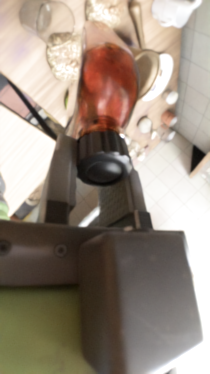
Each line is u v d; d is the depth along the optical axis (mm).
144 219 82
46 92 386
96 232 60
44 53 310
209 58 527
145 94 455
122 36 391
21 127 395
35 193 1264
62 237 53
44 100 400
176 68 664
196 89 728
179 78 764
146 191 1259
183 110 970
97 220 1247
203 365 850
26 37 262
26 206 1442
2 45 246
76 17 287
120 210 90
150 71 419
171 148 1262
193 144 1210
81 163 77
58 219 60
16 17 223
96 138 78
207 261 1026
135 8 315
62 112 469
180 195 1174
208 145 1035
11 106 1101
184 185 1179
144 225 80
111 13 288
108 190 108
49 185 67
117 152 75
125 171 86
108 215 101
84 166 78
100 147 74
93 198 1385
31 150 476
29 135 431
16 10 214
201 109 817
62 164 75
